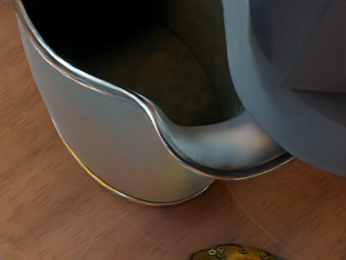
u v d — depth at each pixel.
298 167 0.211
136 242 0.202
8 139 0.207
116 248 0.201
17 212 0.202
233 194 0.207
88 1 0.212
